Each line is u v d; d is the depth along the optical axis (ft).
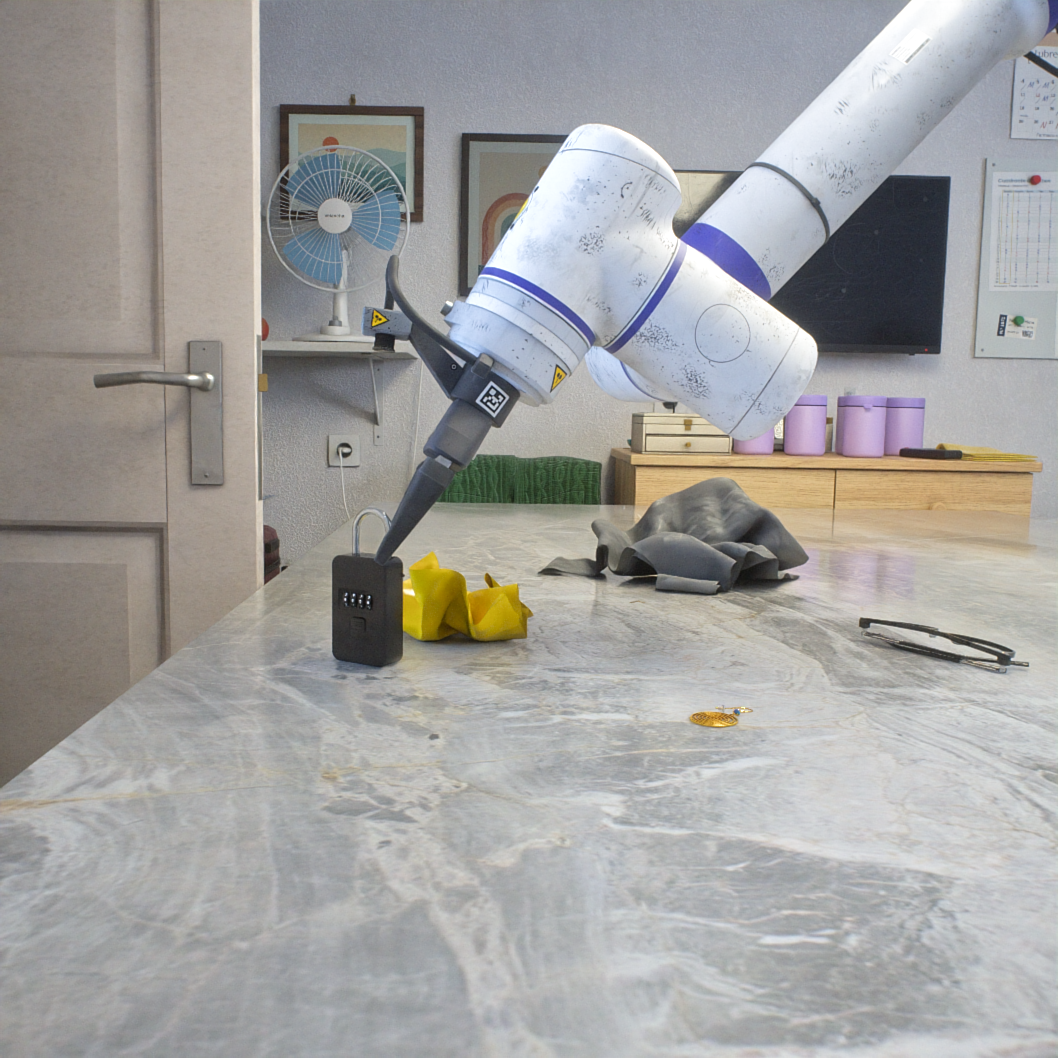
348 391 8.883
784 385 2.572
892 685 2.459
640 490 7.490
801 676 2.530
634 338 2.551
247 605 3.303
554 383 2.524
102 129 4.215
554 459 8.595
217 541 4.397
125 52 4.189
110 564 4.418
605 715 2.177
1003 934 1.275
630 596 3.590
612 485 8.990
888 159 3.076
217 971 1.162
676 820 1.621
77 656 4.462
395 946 1.225
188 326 4.294
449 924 1.280
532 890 1.375
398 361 8.857
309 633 2.912
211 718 2.105
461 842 1.524
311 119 8.590
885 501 7.512
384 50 8.568
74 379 4.316
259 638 2.838
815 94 8.632
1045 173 8.682
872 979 1.169
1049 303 8.805
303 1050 1.022
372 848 1.498
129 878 1.386
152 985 1.131
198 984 1.135
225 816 1.603
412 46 8.566
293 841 1.516
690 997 1.128
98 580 4.425
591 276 2.465
